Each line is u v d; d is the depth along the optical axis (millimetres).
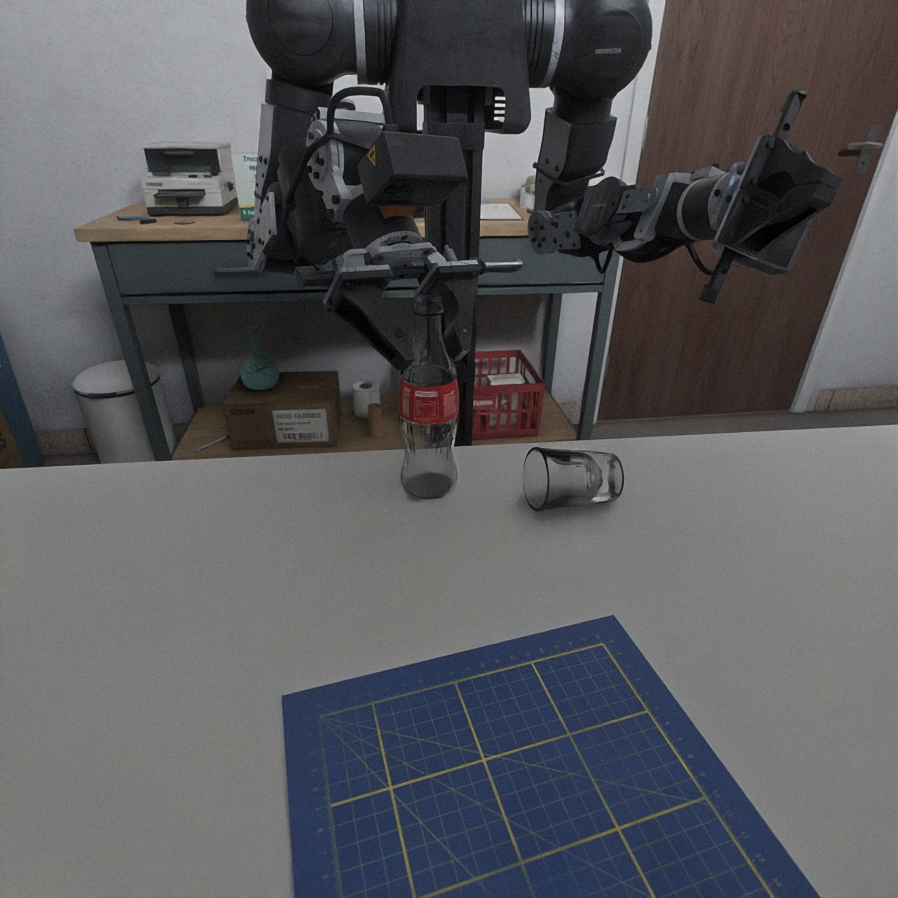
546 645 365
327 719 318
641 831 271
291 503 498
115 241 1326
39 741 308
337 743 306
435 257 492
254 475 536
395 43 553
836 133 1904
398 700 329
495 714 322
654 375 2284
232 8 1522
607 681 342
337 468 548
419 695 332
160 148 1443
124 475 533
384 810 277
